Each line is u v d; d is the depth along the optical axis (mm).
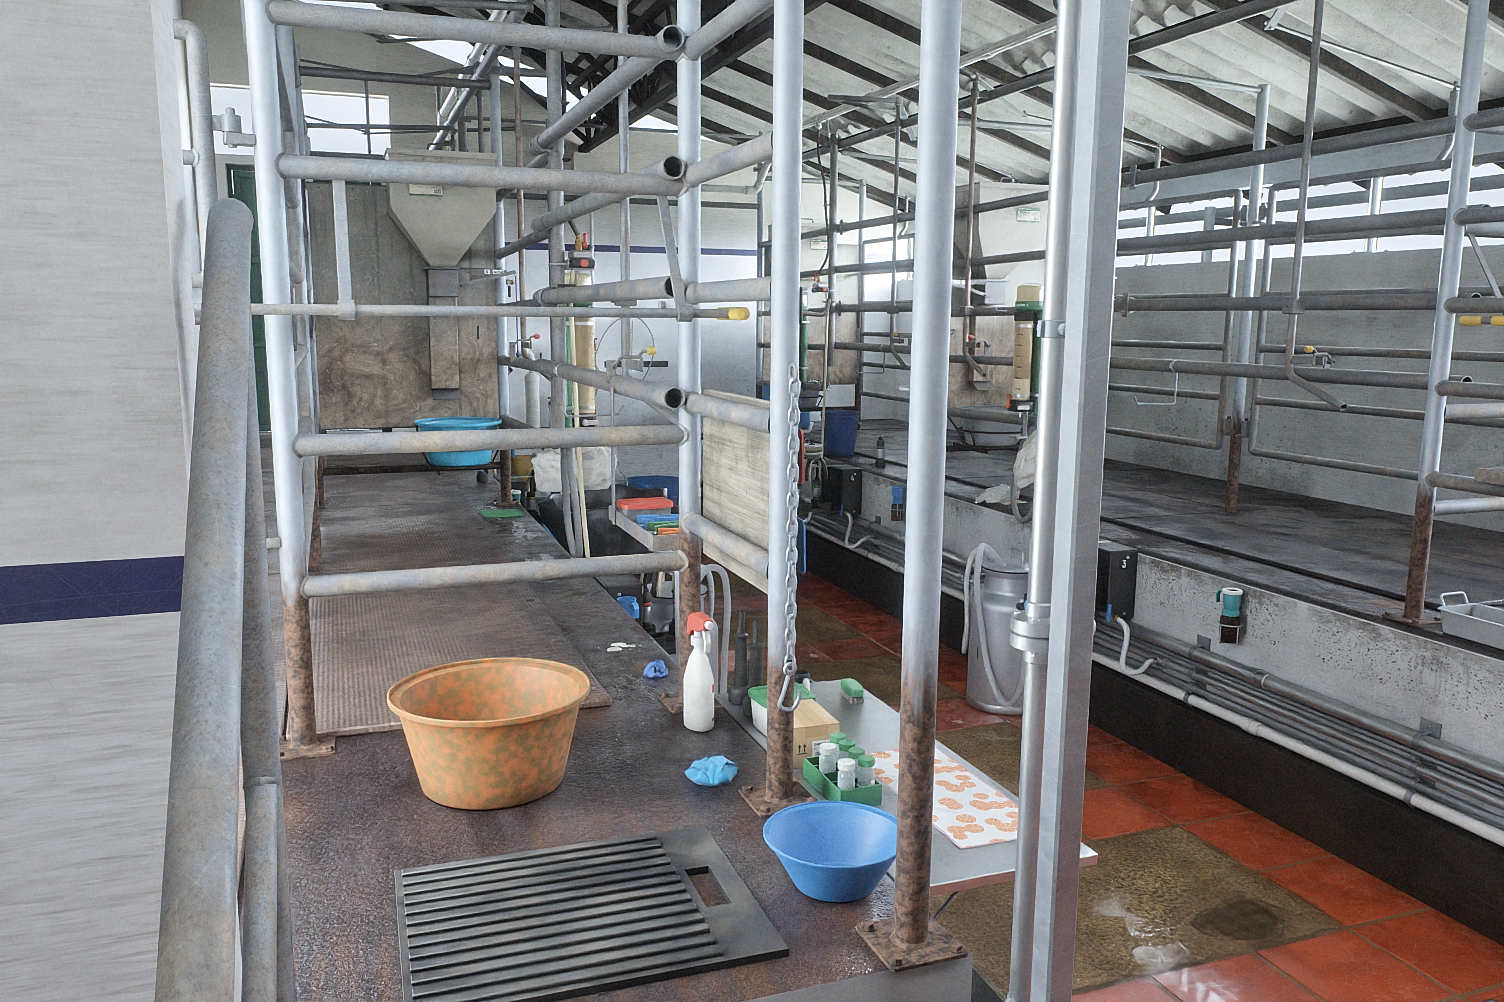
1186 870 3349
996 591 4640
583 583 3675
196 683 698
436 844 1855
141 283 946
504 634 3015
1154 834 3582
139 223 938
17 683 960
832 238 6965
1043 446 1383
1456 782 3073
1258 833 3594
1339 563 3990
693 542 2462
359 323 4860
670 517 2736
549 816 1962
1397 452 5081
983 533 5380
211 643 719
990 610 4608
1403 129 3289
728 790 2076
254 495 1036
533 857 1786
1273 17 4007
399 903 1645
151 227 942
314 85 7708
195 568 759
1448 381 3161
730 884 1708
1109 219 1274
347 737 2321
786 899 1689
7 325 917
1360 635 3403
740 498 2217
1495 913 2970
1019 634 1418
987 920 3061
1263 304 3815
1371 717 3325
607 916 1614
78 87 909
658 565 2445
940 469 1447
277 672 2680
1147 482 5951
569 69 7922
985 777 2170
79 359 939
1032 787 1452
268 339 2111
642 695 2593
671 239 2303
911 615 1479
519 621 3145
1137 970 2831
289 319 2120
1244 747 3778
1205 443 5171
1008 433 5658
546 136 3457
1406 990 2756
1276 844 3519
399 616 3186
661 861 1766
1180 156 6209
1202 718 3958
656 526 2616
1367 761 3346
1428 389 3204
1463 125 3064
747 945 1543
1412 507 5024
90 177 921
